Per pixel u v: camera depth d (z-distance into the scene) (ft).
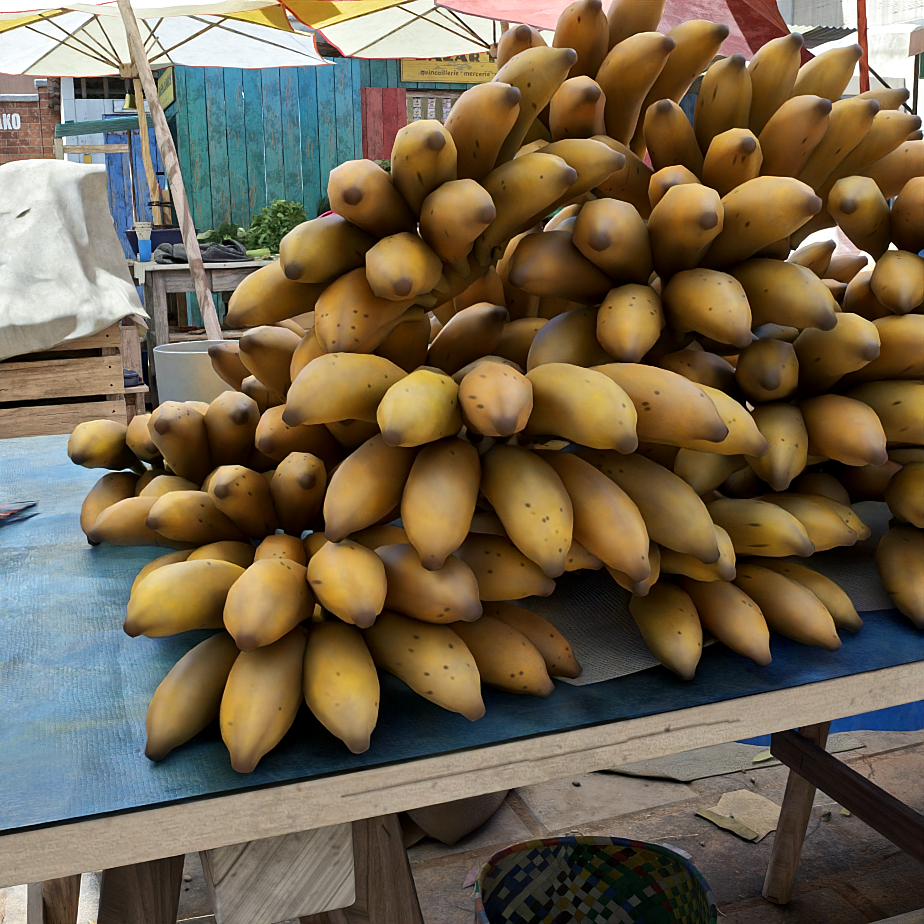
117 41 22.691
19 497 3.107
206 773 1.527
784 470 1.831
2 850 1.399
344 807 1.556
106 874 1.795
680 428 1.618
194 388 3.212
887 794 4.480
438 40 23.934
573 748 1.671
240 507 1.968
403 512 1.590
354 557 1.556
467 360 2.222
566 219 2.373
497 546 1.698
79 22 21.665
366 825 1.898
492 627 1.724
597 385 1.544
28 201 9.342
